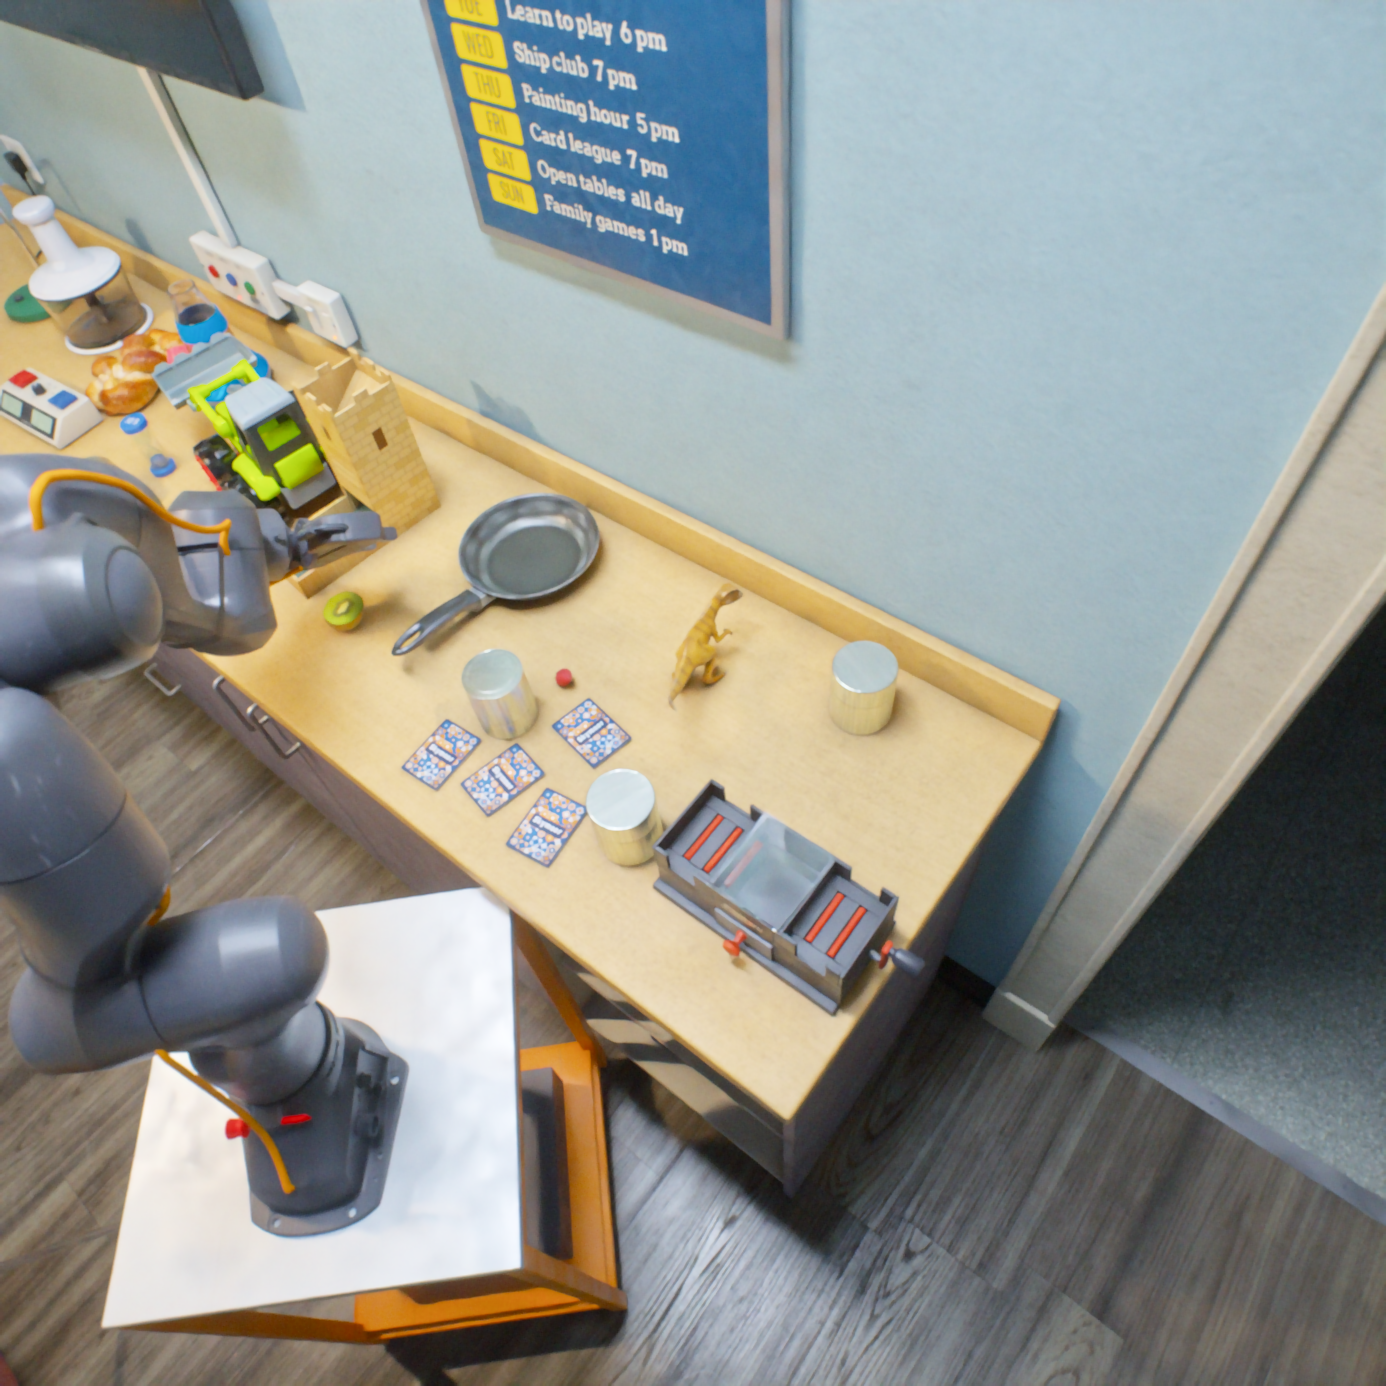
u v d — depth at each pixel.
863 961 0.954
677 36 0.806
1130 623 0.951
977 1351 1.509
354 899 2.094
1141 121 0.642
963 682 1.151
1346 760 2.048
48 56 1.627
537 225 1.090
